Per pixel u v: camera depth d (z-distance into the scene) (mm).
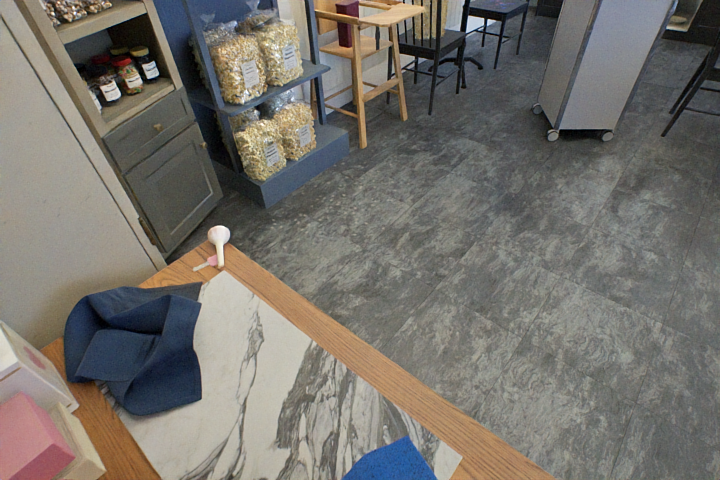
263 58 1950
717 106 2775
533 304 1635
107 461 438
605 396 1345
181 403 475
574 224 1971
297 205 2187
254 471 422
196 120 2142
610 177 2238
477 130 2688
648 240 1867
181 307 524
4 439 374
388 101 3029
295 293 600
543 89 2667
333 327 553
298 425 455
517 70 3402
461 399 1363
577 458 1211
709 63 2185
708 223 1930
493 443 433
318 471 419
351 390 483
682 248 1819
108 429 464
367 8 2825
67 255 552
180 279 632
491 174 2312
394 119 2855
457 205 2122
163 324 544
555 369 1425
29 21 1150
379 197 2204
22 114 447
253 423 459
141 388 492
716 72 2192
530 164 2367
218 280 623
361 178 2343
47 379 447
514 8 3197
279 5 2271
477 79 3301
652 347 1468
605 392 1355
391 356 1496
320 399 476
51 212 513
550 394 1360
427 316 1619
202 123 2178
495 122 2757
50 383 445
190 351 496
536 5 4797
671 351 1452
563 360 1448
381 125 2800
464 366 1452
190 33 1939
